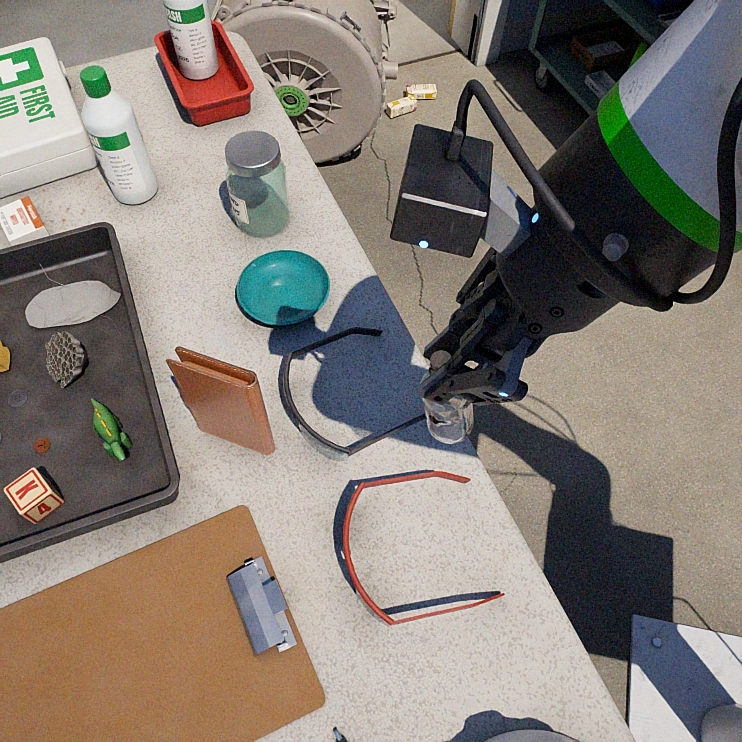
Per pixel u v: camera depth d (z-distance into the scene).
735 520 1.496
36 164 0.934
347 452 0.719
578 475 1.544
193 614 0.664
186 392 0.680
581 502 1.510
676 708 1.280
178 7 0.978
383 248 1.883
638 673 1.313
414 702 0.631
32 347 0.820
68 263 0.888
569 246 0.319
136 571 0.684
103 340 0.828
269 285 0.877
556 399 1.647
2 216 0.907
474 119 2.182
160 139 1.026
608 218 0.300
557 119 2.196
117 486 0.730
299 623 0.666
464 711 0.628
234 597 0.668
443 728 0.620
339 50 1.667
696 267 0.310
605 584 1.416
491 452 1.569
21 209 0.915
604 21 2.449
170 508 0.723
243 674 0.637
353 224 1.926
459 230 0.330
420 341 1.724
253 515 0.722
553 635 0.666
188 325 0.848
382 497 0.737
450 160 0.341
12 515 0.709
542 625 0.671
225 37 1.086
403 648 0.656
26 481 0.689
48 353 0.790
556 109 2.223
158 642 0.649
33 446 0.752
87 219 0.937
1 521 0.706
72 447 0.753
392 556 0.703
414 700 0.632
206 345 0.833
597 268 0.317
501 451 1.571
